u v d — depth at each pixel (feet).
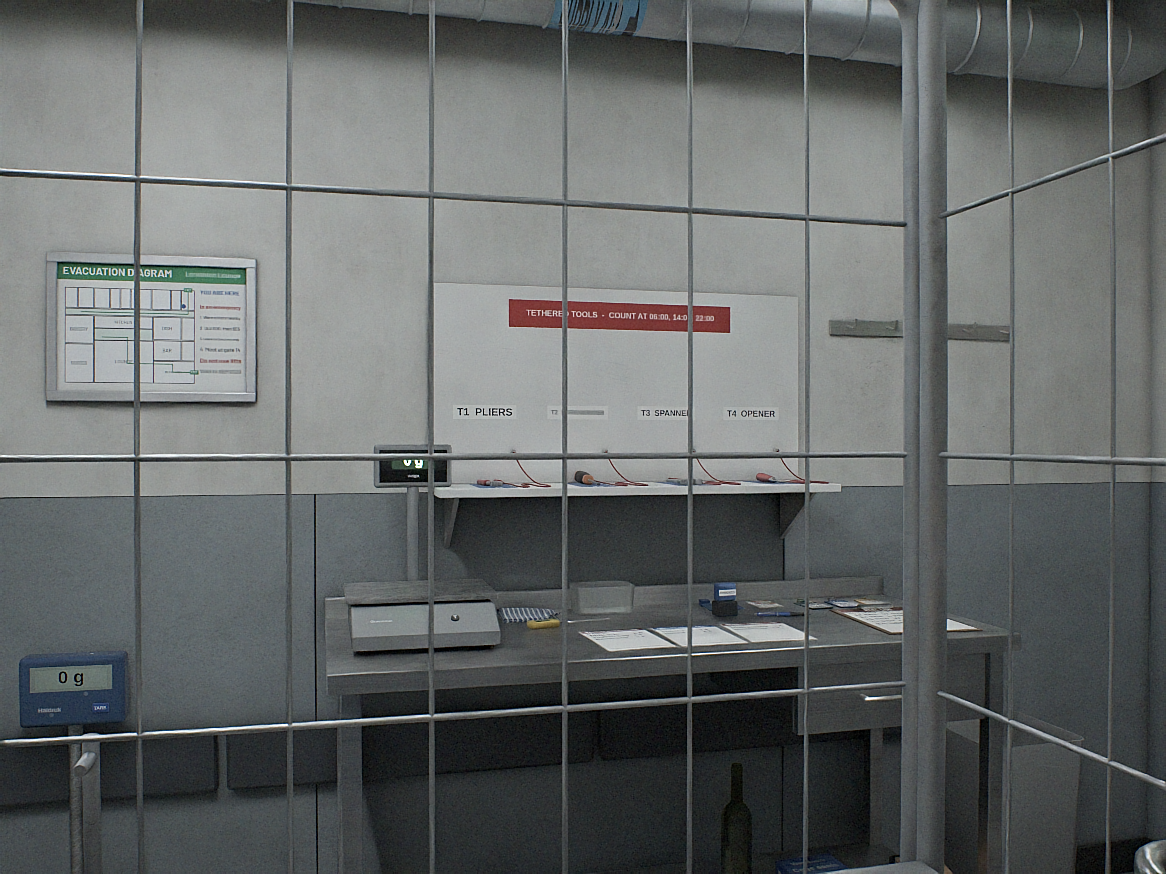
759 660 6.820
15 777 7.395
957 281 9.507
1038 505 9.747
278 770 7.875
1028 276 9.708
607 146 8.632
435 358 8.225
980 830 7.472
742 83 8.945
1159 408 9.983
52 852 7.549
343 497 8.090
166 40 7.732
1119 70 8.984
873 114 9.276
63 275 7.525
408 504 7.744
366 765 8.047
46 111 7.519
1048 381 9.770
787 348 9.014
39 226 7.512
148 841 7.724
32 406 7.507
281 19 7.948
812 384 9.128
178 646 7.777
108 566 7.647
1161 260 9.947
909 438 2.720
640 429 8.669
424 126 8.238
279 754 7.876
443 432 8.244
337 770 7.902
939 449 2.630
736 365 8.891
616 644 6.986
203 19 7.799
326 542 8.057
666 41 8.763
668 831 8.800
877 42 8.380
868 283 9.268
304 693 8.018
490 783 8.400
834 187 9.177
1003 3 8.607
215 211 7.832
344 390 8.088
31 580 7.510
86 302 7.567
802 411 9.104
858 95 9.236
